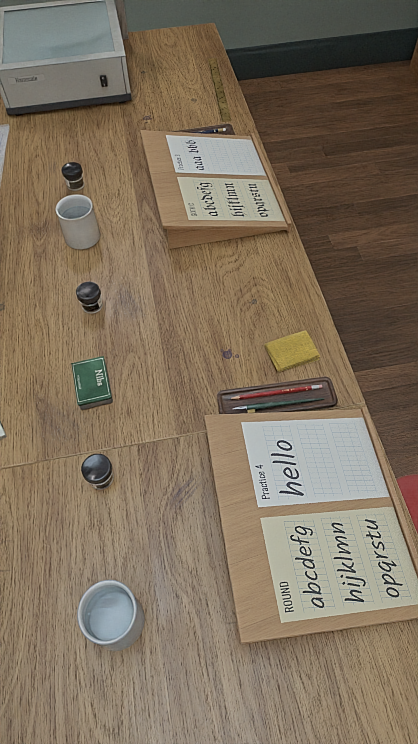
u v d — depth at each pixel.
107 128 1.401
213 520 0.844
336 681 0.724
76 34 1.414
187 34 1.655
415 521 1.142
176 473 0.887
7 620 0.771
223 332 1.041
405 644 0.747
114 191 1.268
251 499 0.789
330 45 2.817
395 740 0.688
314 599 0.726
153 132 1.265
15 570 0.808
